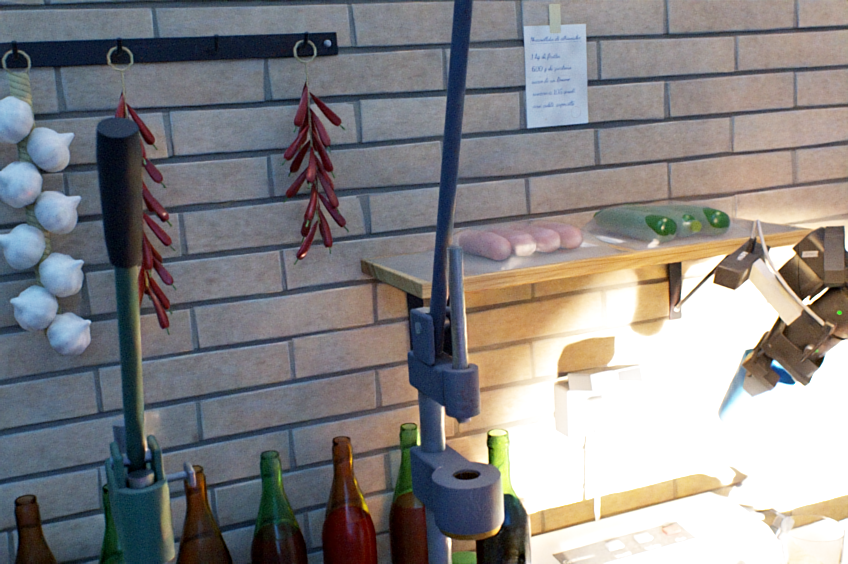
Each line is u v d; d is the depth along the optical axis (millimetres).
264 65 1291
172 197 1268
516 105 1443
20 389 1232
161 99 1243
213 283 1306
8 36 1165
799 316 1173
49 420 1252
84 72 1203
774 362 1255
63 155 1149
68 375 1254
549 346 1530
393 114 1369
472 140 1422
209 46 1252
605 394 1530
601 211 1472
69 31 1190
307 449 1397
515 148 1451
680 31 1532
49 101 1193
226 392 1342
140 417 800
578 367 1557
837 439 1805
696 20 1541
